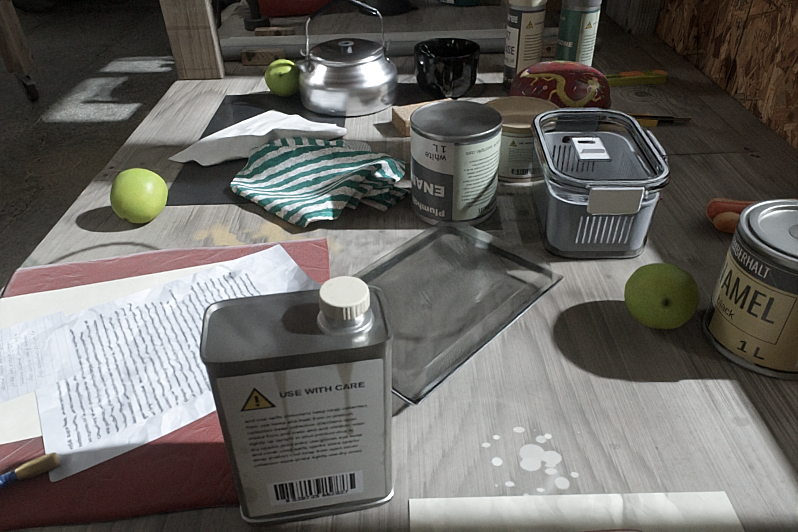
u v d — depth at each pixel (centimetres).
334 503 44.7
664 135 97.3
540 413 52.8
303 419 38.8
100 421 53.1
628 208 64.3
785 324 52.0
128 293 67.6
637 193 63.2
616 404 53.4
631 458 48.9
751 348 55.0
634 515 44.9
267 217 80.3
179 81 123.8
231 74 126.5
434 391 55.2
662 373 56.2
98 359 59.3
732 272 54.7
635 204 64.0
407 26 152.3
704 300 64.4
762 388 54.5
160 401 54.7
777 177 85.3
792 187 82.9
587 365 57.3
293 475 42.0
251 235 76.9
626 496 46.1
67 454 50.4
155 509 46.2
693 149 93.0
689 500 45.8
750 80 104.7
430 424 52.2
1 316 64.9
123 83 421.8
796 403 53.0
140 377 57.2
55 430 52.5
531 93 90.1
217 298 66.4
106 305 66.0
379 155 87.4
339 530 44.6
